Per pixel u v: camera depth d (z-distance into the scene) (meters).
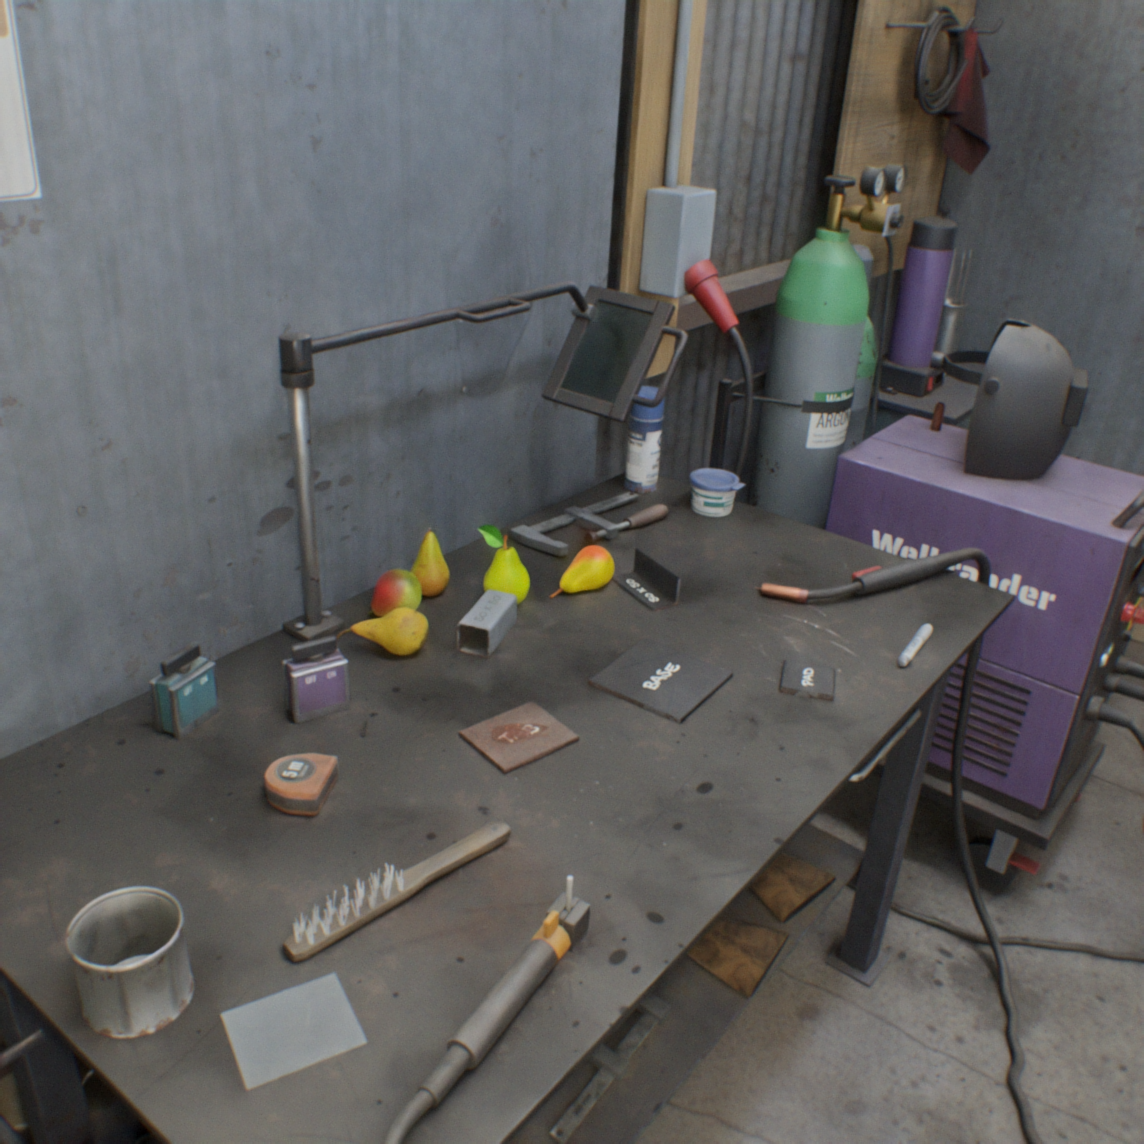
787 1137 1.863
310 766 1.279
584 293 2.090
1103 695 2.359
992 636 2.204
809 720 1.483
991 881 2.414
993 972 2.217
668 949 1.106
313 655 1.400
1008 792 2.299
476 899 1.154
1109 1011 2.140
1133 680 3.266
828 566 1.906
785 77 2.649
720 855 1.235
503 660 1.577
